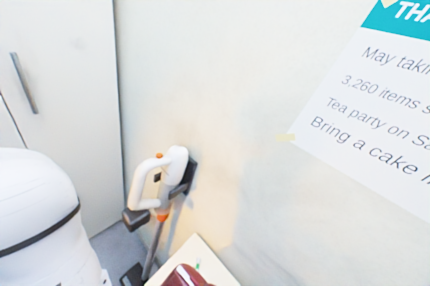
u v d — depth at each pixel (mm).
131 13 449
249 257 409
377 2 166
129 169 832
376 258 230
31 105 417
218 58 308
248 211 367
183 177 484
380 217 214
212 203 448
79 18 426
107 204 901
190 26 330
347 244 250
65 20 409
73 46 446
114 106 627
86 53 476
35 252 137
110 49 516
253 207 354
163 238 786
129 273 876
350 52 189
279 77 247
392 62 170
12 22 352
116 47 560
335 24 191
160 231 590
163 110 478
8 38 359
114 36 548
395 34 164
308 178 260
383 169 198
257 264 396
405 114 174
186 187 475
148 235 938
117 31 526
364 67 185
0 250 116
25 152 153
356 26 181
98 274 208
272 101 264
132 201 362
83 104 542
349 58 191
